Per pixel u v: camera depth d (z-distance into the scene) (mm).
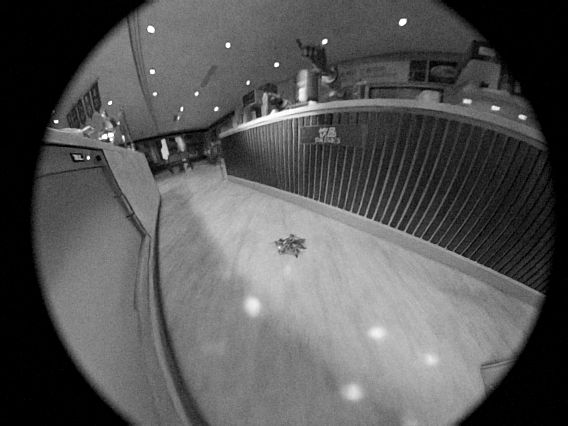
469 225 401
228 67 1968
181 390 173
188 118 5034
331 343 356
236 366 284
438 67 923
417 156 489
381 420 125
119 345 112
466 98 324
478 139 255
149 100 2083
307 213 1164
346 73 2007
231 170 1994
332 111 677
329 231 933
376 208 786
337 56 1743
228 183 2137
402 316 393
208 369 258
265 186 1543
